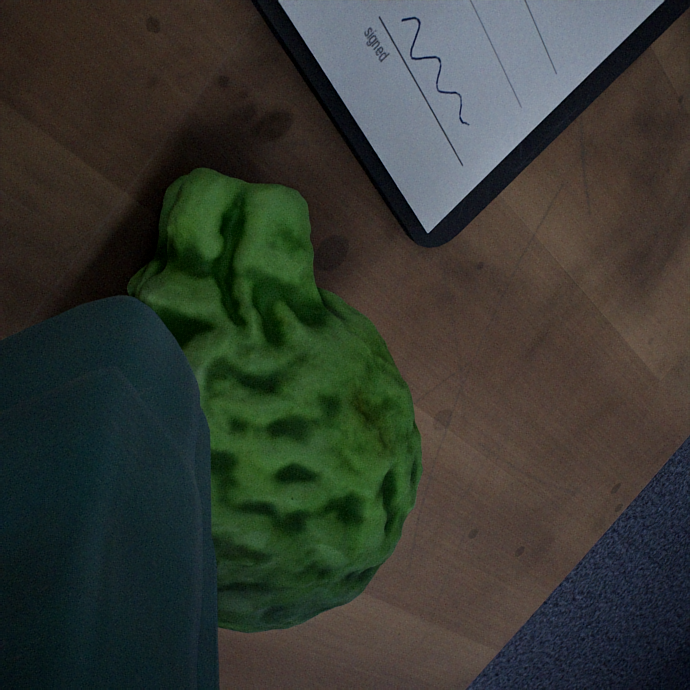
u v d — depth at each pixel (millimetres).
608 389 335
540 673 2575
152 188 208
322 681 330
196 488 84
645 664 2920
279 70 210
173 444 84
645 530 2494
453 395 293
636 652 2840
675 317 336
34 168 192
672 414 366
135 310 100
